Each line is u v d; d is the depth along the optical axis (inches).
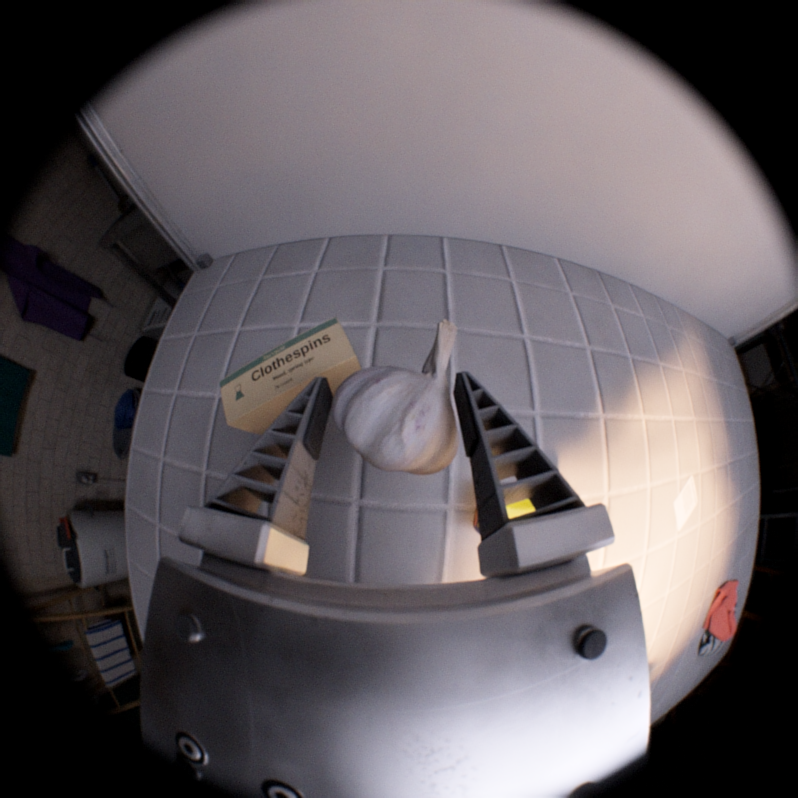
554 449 10.49
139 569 8.14
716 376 11.35
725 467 8.54
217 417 11.43
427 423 3.18
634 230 9.42
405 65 3.96
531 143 7.00
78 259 14.28
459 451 10.68
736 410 9.98
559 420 10.92
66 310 13.84
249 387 8.27
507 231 13.56
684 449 9.72
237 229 13.42
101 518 18.20
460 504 9.96
